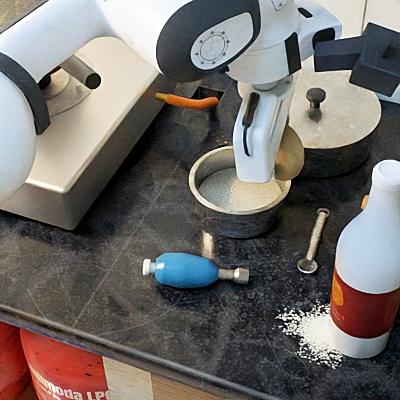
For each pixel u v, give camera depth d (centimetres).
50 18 76.3
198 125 129.5
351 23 125.6
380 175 79.2
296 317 101.9
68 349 148.0
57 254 110.2
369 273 85.3
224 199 113.2
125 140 118.8
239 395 95.1
